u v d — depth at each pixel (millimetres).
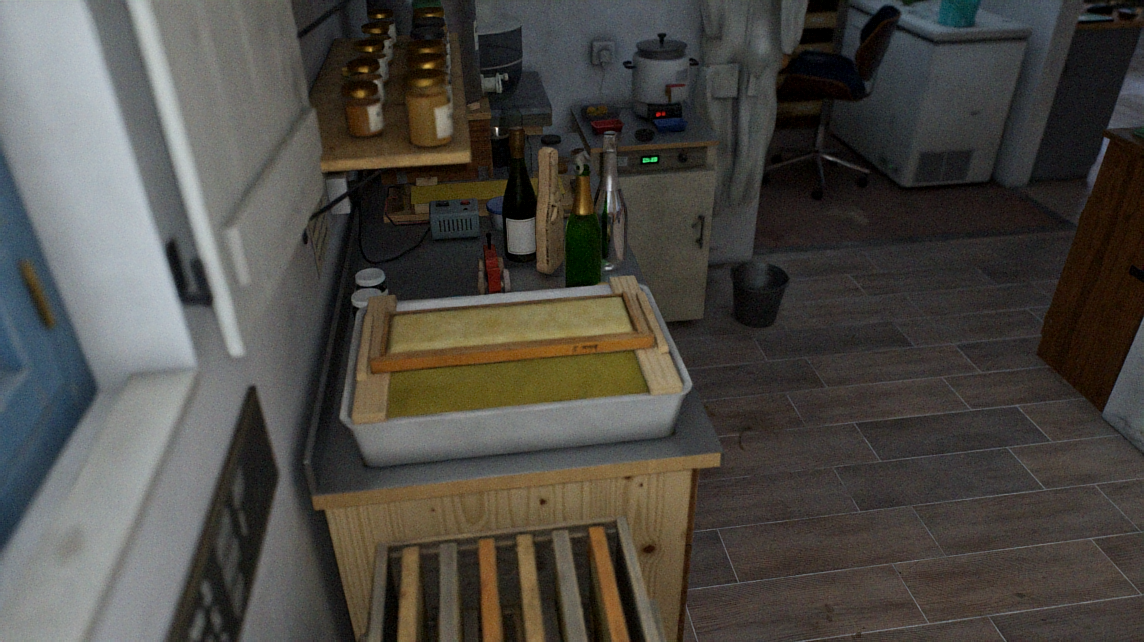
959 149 4325
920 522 2352
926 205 4267
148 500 717
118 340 844
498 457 1347
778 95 5616
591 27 3090
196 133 778
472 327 1400
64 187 754
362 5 2799
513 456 1348
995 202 4288
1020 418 2752
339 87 1686
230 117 873
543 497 1376
